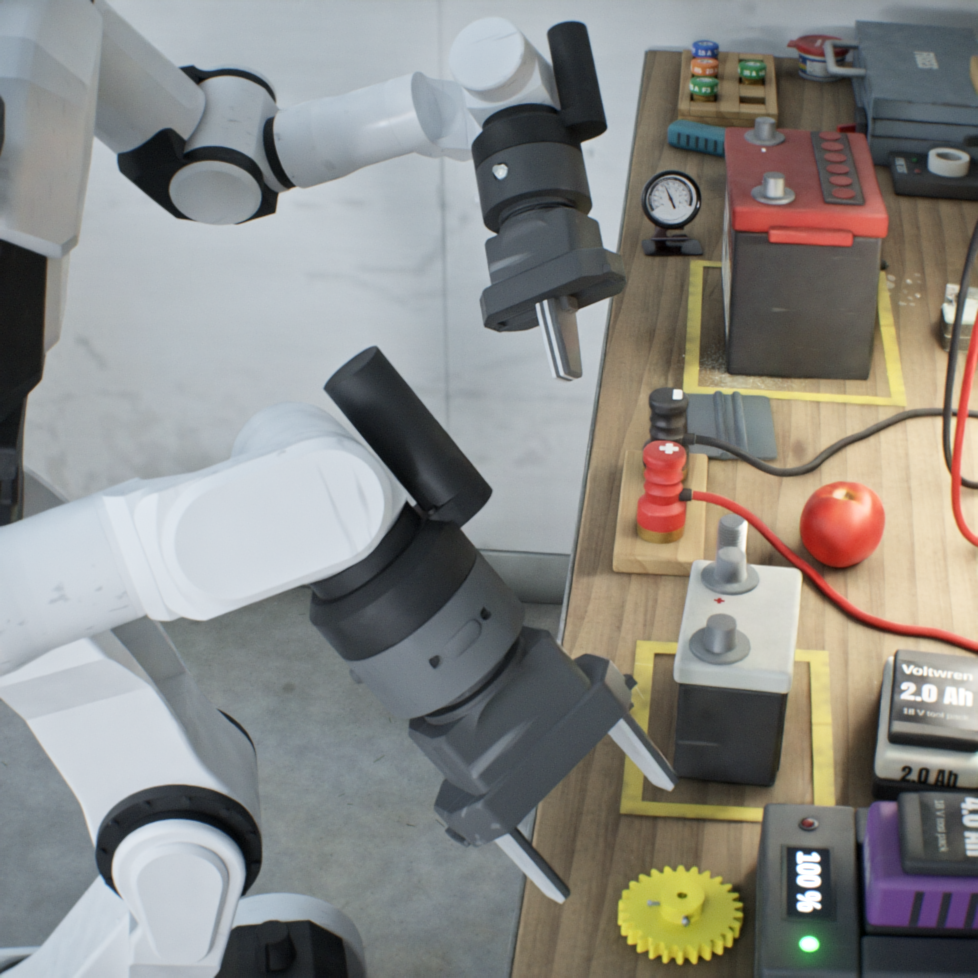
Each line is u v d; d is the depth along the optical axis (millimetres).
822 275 1493
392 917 2242
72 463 2809
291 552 846
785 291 1504
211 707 1548
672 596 1275
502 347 2611
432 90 1511
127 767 1452
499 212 1418
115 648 1383
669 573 1294
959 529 1306
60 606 849
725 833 1064
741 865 1040
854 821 999
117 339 2682
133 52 1433
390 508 857
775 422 1483
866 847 956
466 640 888
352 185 2507
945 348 1585
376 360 884
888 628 1231
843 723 1150
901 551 1319
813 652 1212
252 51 2418
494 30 1410
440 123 1513
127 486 868
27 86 1075
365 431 892
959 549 1320
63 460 2809
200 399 2719
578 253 1368
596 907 1013
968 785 1063
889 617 1248
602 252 1371
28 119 1085
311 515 845
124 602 860
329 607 892
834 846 980
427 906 2259
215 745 1509
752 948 982
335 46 2401
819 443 1454
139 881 1457
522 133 1403
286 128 1500
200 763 1462
